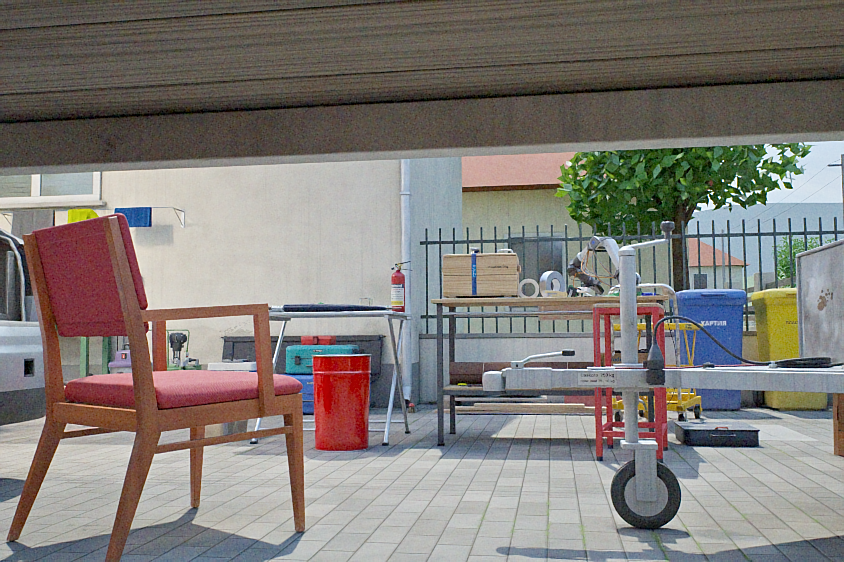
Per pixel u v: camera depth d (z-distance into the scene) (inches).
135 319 81.88
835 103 23.72
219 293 273.21
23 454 161.99
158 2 18.19
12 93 25.01
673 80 24.09
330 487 123.57
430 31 20.05
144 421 81.61
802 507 106.53
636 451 95.19
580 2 18.38
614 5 18.57
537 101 25.05
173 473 137.63
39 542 91.54
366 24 19.57
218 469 141.42
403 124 25.64
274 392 93.72
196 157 26.63
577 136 24.79
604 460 147.87
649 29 20.05
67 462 150.95
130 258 82.02
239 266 272.78
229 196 274.97
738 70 23.22
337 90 24.78
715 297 238.60
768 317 239.94
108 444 176.27
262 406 91.72
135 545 89.85
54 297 93.74
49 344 94.58
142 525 99.45
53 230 90.55
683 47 21.32
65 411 92.70
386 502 112.02
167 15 18.92
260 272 271.52
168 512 106.77
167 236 277.40
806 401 237.90
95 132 27.23
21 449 169.41
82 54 21.47
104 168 27.75
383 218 266.37
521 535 92.87
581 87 24.69
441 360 170.45
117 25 19.50
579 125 24.80
